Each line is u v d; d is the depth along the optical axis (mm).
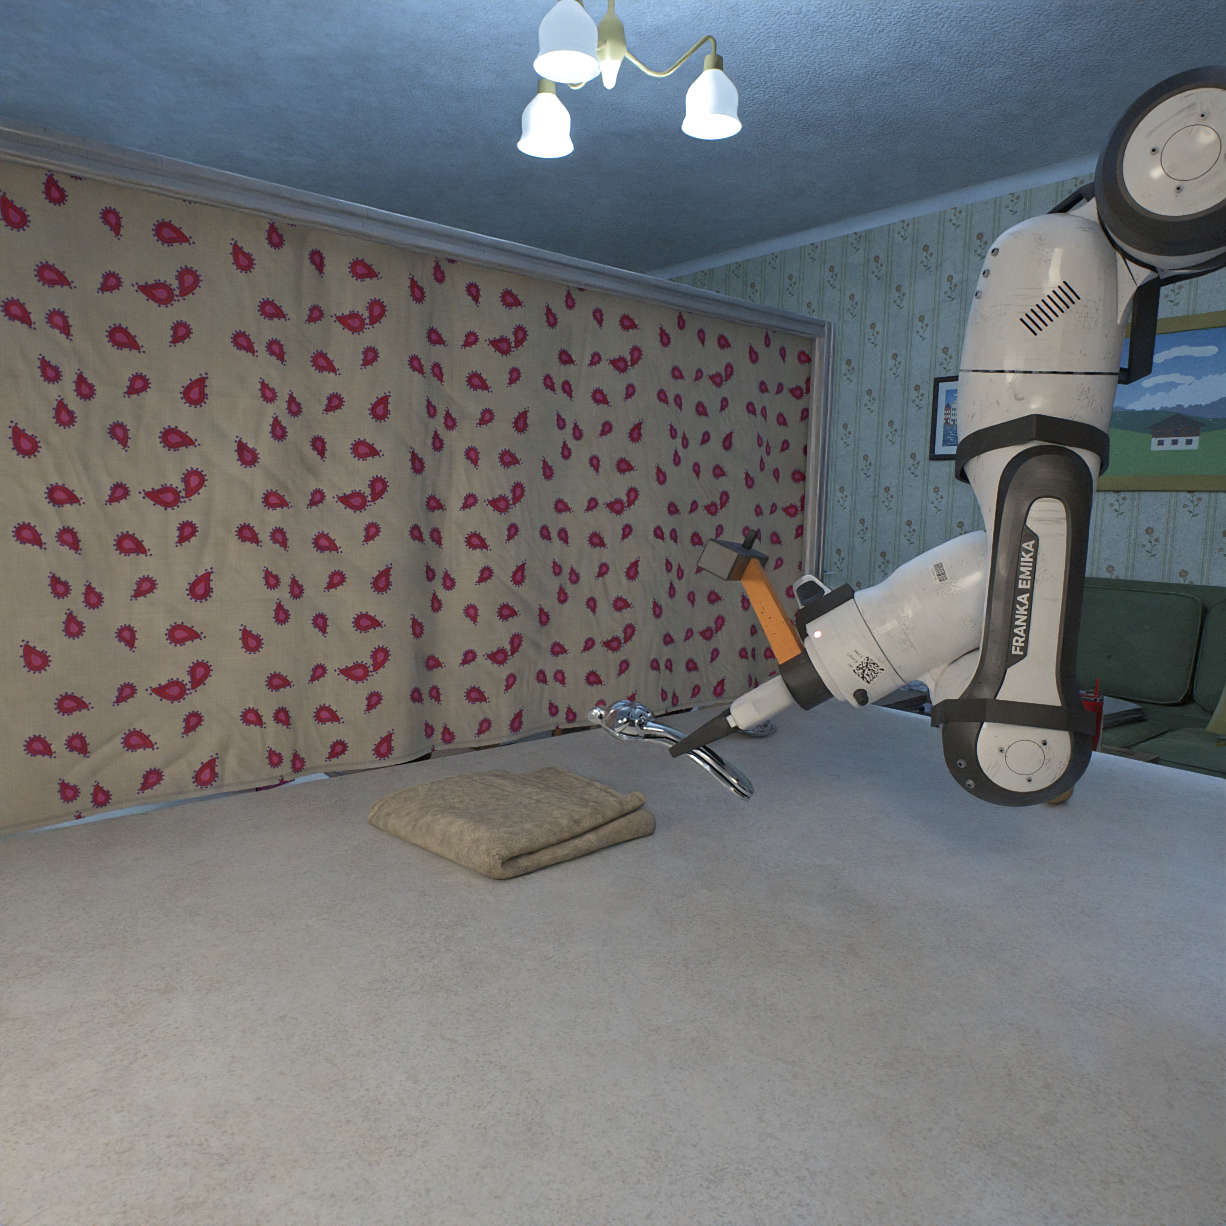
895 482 4413
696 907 769
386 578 1133
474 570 1228
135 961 658
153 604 975
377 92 3210
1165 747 2847
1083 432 630
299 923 723
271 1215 429
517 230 4800
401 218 1057
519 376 1239
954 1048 576
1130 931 744
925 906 782
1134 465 3584
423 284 1134
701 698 1548
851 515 4616
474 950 687
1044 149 3569
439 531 1197
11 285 855
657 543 1431
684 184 4054
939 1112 514
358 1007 606
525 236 4904
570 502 1332
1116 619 3463
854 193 4116
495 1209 436
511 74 3050
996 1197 451
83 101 3342
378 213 1039
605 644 1393
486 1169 462
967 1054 570
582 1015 603
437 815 883
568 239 4941
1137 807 1063
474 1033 580
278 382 1027
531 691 1317
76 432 906
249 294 999
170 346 959
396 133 3565
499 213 4524
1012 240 643
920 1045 578
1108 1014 619
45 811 917
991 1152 483
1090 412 638
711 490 1510
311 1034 574
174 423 969
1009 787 642
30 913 729
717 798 1059
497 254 1146
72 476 907
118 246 918
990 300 655
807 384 1639
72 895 764
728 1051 567
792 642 777
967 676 691
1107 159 554
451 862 853
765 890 807
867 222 4442
